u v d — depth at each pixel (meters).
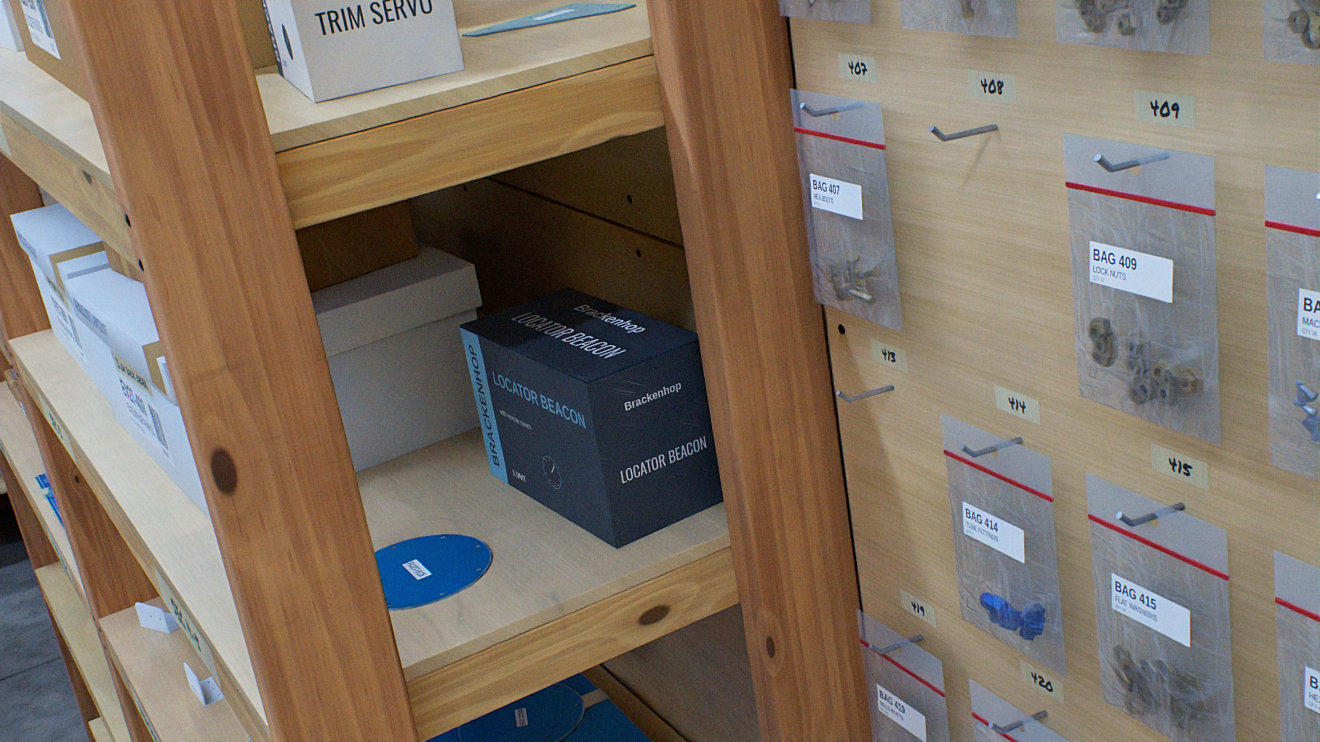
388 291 1.441
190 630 1.315
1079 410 0.949
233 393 0.982
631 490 1.238
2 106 1.305
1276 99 0.758
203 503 1.425
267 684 1.042
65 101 1.241
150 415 1.512
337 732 1.074
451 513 1.355
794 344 1.179
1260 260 0.796
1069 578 1.009
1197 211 0.790
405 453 1.492
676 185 1.135
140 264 0.954
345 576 1.049
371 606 1.063
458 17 1.344
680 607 1.236
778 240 1.150
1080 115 0.873
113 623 2.174
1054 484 0.992
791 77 1.122
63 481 2.128
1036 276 0.945
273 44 1.186
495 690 1.172
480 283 1.840
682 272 1.379
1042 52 0.884
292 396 1.001
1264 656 0.880
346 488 1.034
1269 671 0.881
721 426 1.190
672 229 1.371
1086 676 1.026
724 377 1.161
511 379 1.311
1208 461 0.870
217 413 0.981
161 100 0.921
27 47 1.477
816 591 1.247
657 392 1.231
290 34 1.089
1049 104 0.891
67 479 2.130
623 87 1.104
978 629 1.118
